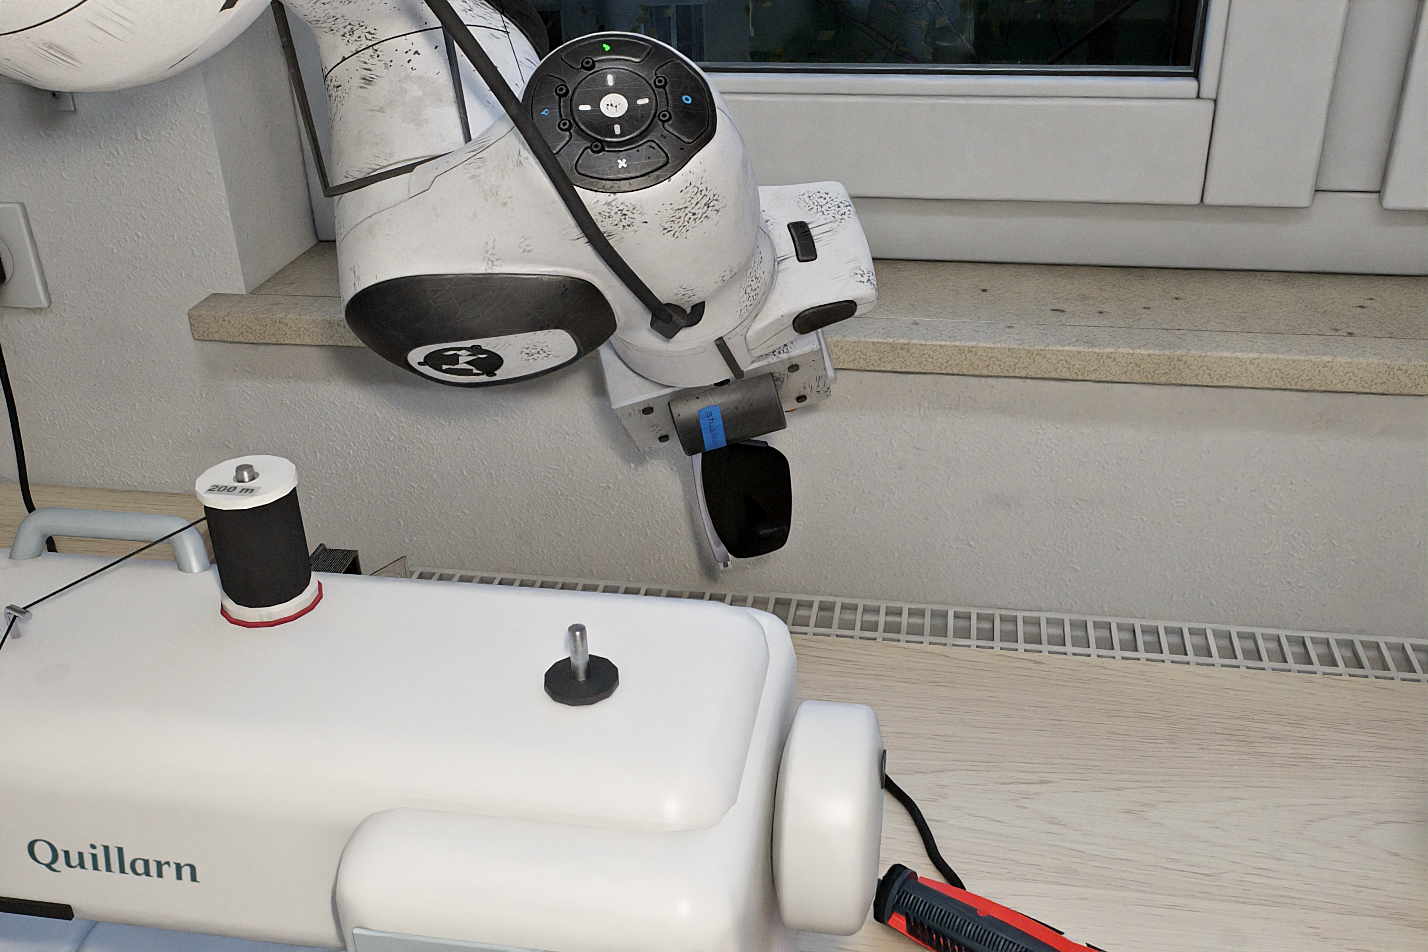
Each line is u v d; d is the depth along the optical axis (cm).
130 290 104.7
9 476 115.4
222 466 42.0
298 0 52.6
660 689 38.7
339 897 35.4
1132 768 79.0
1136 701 84.5
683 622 41.7
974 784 78.2
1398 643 96.1
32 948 58.1
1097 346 89.7
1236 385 89.1
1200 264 101.8
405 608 42.8
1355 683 85.6
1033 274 102.2
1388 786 77.1
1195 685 85.8
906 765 79.8
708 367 62.9
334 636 41.5
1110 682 86.3
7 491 113.1
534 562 110.3
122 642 41.5
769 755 39.6
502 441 105.4
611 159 49.0
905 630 99.0
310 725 37.8
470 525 109.6
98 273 104.5
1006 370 91.3
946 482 100.5
